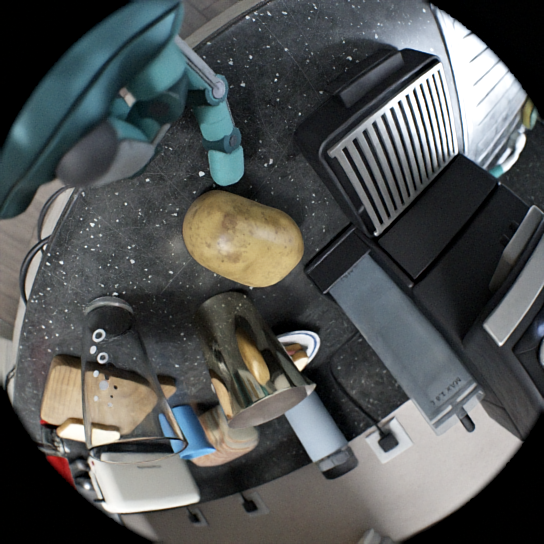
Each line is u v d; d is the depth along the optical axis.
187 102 0.121
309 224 0.295
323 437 0.451
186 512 0.634
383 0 0.137
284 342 0.440
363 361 0.582
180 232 0.226
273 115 0.194
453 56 0.202
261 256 0.186
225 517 0.568
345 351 0.615
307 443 0.459
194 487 0.496
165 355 0.327
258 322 0.275
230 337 0.252
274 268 0.203
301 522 0.470
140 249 0.216
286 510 0.508
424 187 0.265
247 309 0.284
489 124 0.342
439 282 0.235
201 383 0.421
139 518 0.712
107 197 0.171
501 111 0.334
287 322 0.411
